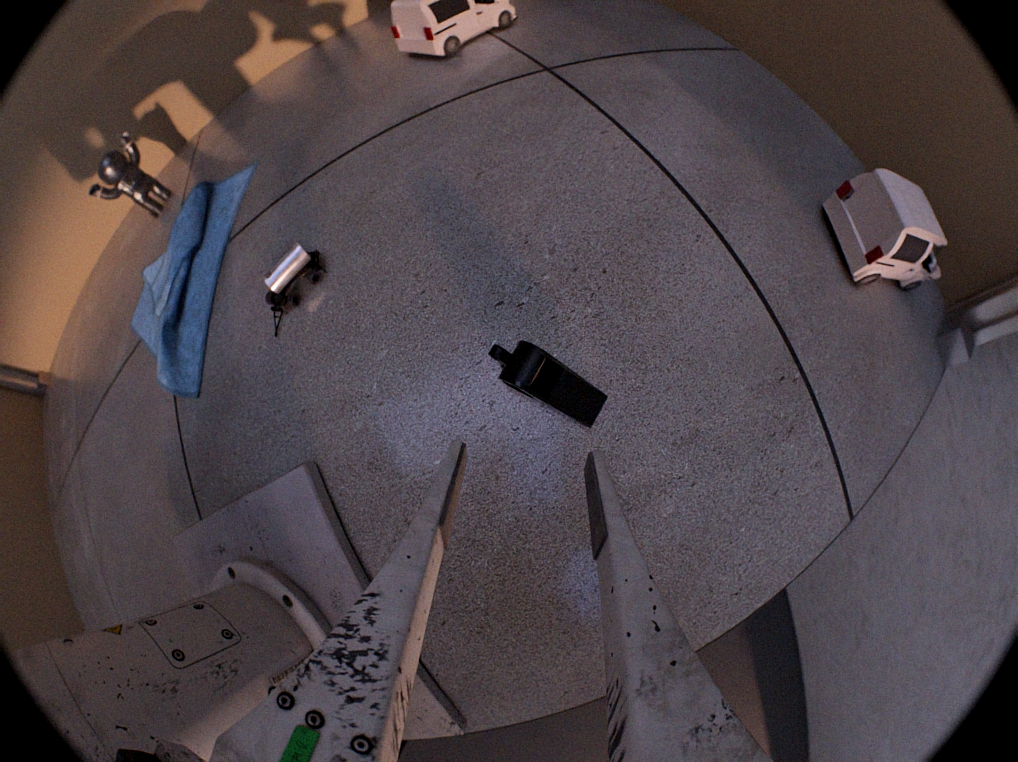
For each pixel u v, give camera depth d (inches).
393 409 7.04
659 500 6.08
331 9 10.60
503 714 5.33
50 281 9.05
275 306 7.63
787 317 6.39
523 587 6.03
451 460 3.92
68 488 9.03
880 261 4.87
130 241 11.35
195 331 8.29
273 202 8.97
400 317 7.43
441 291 7.43
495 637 5.84
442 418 6.89
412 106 9.06
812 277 6.47
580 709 29.00
